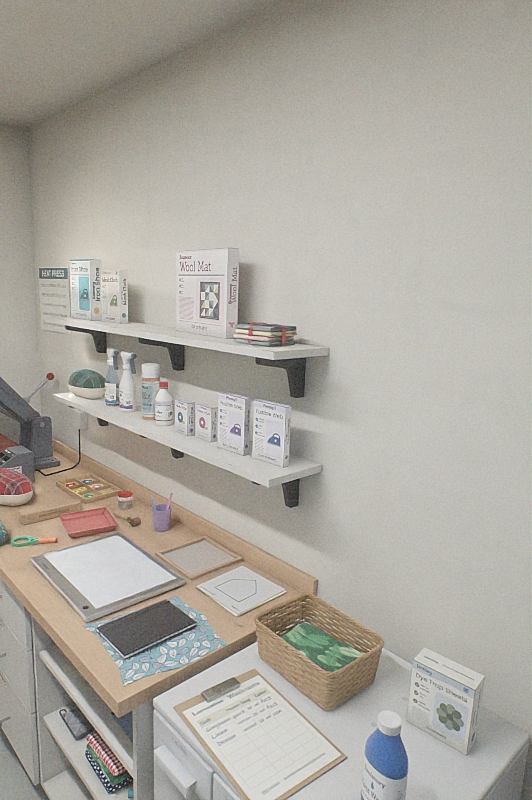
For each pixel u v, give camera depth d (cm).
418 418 129.8
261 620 136.6
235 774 102.3
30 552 182.5
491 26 107.7
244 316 171.3
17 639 178.4
